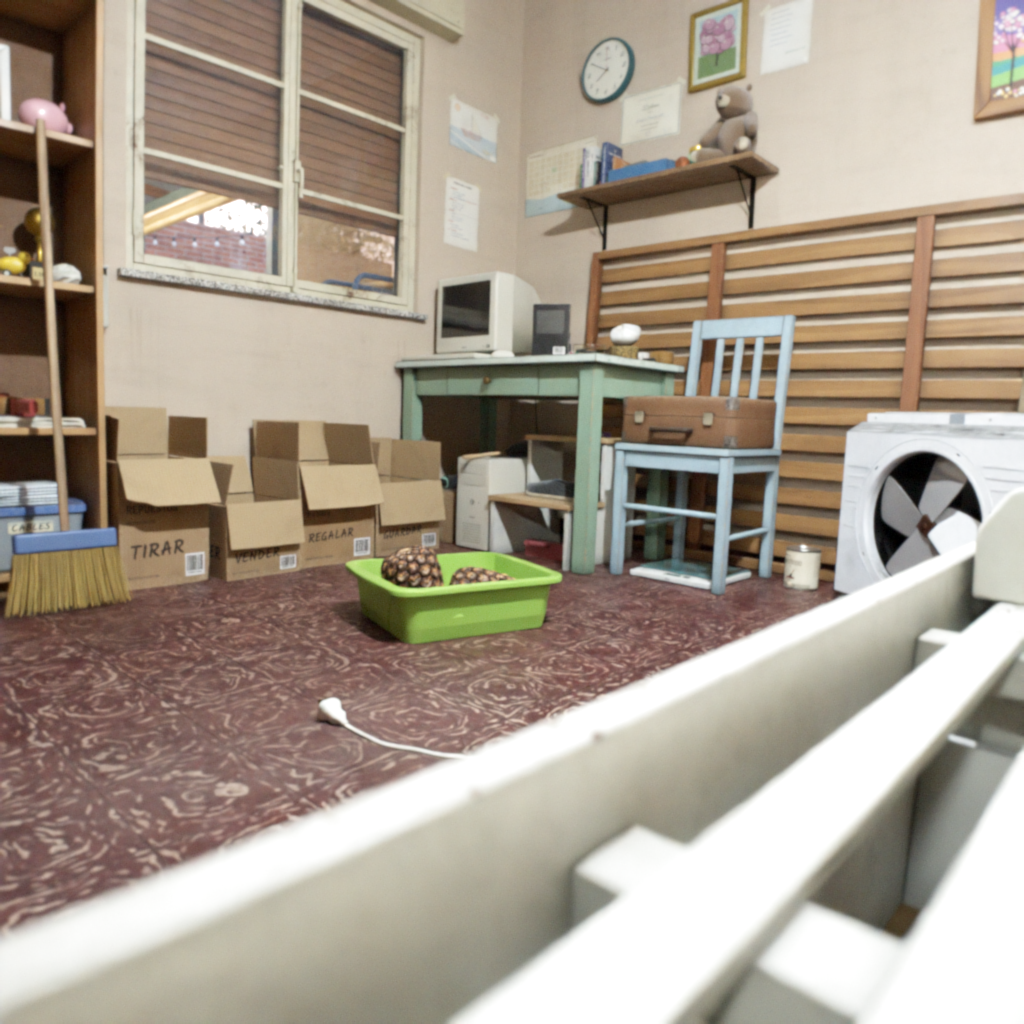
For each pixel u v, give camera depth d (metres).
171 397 2.502
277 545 2.402
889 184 2.467
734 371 2.690
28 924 0.731
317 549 2.547
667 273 3.040
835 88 2.563
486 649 1.703
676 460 2.406
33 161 2.104
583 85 3.247
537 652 1.694
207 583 2.241
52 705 1.282
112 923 0.189
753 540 2.792
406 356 3.113
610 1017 0.215
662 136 3.038
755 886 0.281
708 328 2.768
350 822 0.243
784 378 2.555
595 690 1.466
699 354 2.797
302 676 1.484
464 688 1.452
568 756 0.306
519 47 3.500
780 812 0.337
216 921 0.197
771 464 2.533
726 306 2.865
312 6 2.755
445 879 0.261
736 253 2.836
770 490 2.578
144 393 2.436
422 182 3.171
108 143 2.272
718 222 2.898
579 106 3.313
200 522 2.250
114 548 1.959
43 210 1.870
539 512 3.049
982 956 0.243
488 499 2.859
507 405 3.690
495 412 3.488
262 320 2.712
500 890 0.283
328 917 0.225
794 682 0.478
